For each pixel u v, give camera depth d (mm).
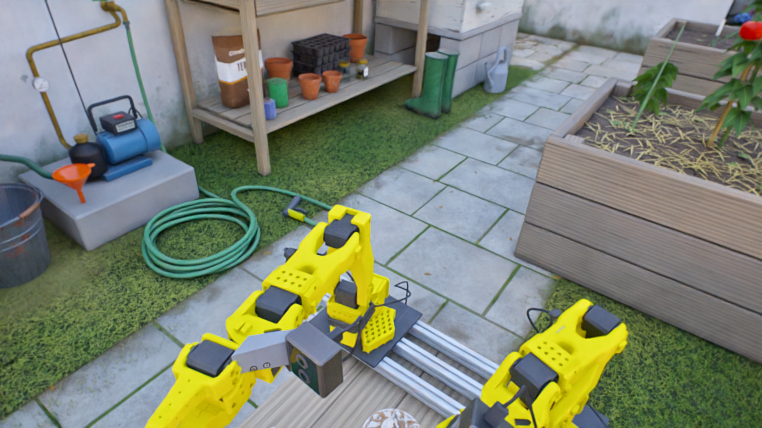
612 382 1361
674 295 1501
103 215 1712
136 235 1821
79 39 1887
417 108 2952
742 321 1411
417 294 1623
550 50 4455
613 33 4531
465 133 2766
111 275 1630
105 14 1931
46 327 1429
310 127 2732
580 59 4241
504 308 1587
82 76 1949
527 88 3498
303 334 354
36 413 1200
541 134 2807
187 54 2302
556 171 1552
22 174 1854
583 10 4596
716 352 1474
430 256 1799
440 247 1848
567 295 1655
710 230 1351
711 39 3117
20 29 1716
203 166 2293
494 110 3095
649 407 1299
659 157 1574
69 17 1829
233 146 2486
